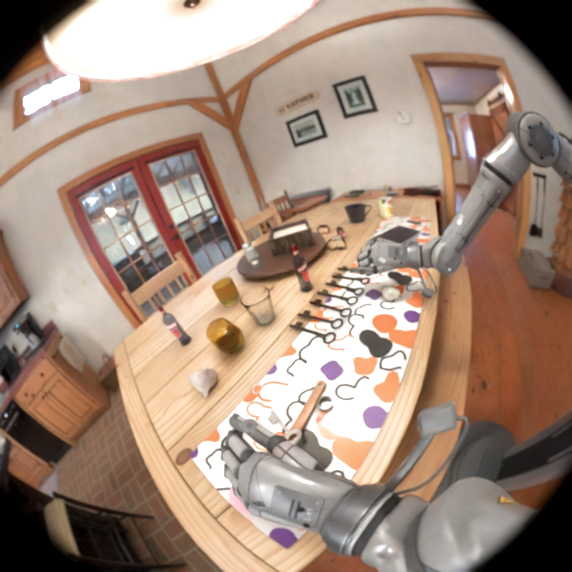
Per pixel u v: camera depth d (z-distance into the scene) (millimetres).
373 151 1637
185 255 2323
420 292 439
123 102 1152
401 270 541
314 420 287
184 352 551
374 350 363
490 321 866
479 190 198
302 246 808
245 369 436
